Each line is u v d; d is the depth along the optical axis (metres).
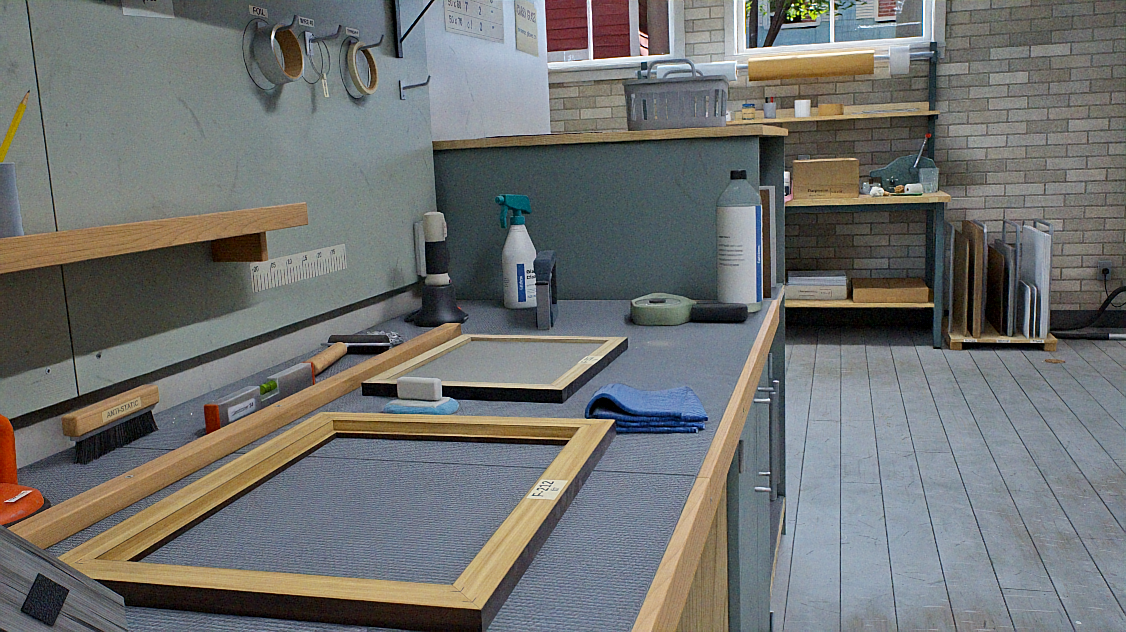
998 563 2.799
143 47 1.254
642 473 0.973
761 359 1.570
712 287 2.056
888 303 5.701
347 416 1.162
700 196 2.030
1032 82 5.895
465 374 1.388
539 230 2.138
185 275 1.337
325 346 1.714
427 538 0.832
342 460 1.058
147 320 1.264
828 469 3.659
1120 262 5.936
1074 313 6.050
